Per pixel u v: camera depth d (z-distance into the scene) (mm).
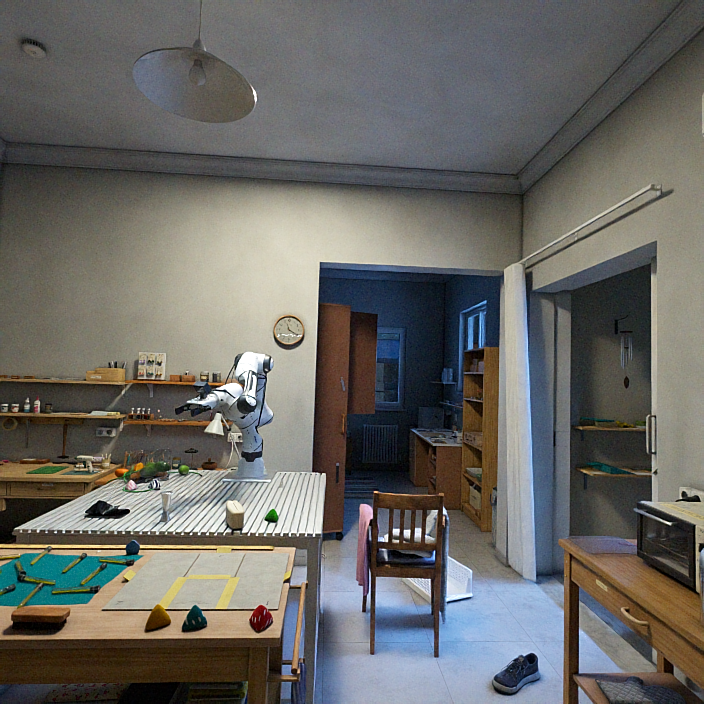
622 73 2441
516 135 3152
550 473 3567
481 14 2119
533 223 3616
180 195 3638
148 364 3499
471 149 3364
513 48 2329
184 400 3556
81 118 3116
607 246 2637
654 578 1629
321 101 2833
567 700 1915
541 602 3085
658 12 2075
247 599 1275
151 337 3563
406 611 2909
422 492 5951
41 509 3439
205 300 3608
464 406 5217
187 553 1582
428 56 2407
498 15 2121
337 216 3719
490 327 5338
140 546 1625
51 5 2148
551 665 2403
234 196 3668
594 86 2606
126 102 2911
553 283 3298
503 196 3828
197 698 1312
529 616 2896
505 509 3714
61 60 2532
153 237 3605
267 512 2029
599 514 3741
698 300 1973
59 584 1333
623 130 2529
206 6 2124
